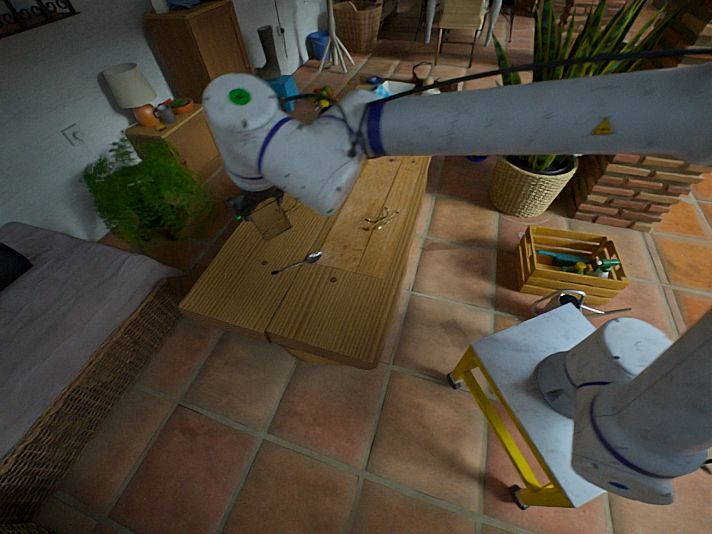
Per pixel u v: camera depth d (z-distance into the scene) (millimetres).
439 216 1905
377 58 3755
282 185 439
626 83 307
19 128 1416
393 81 1931
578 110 327
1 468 885
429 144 431
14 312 1050
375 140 467
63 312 1039
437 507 1009
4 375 907
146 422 1208
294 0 3257
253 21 2744
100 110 1731
